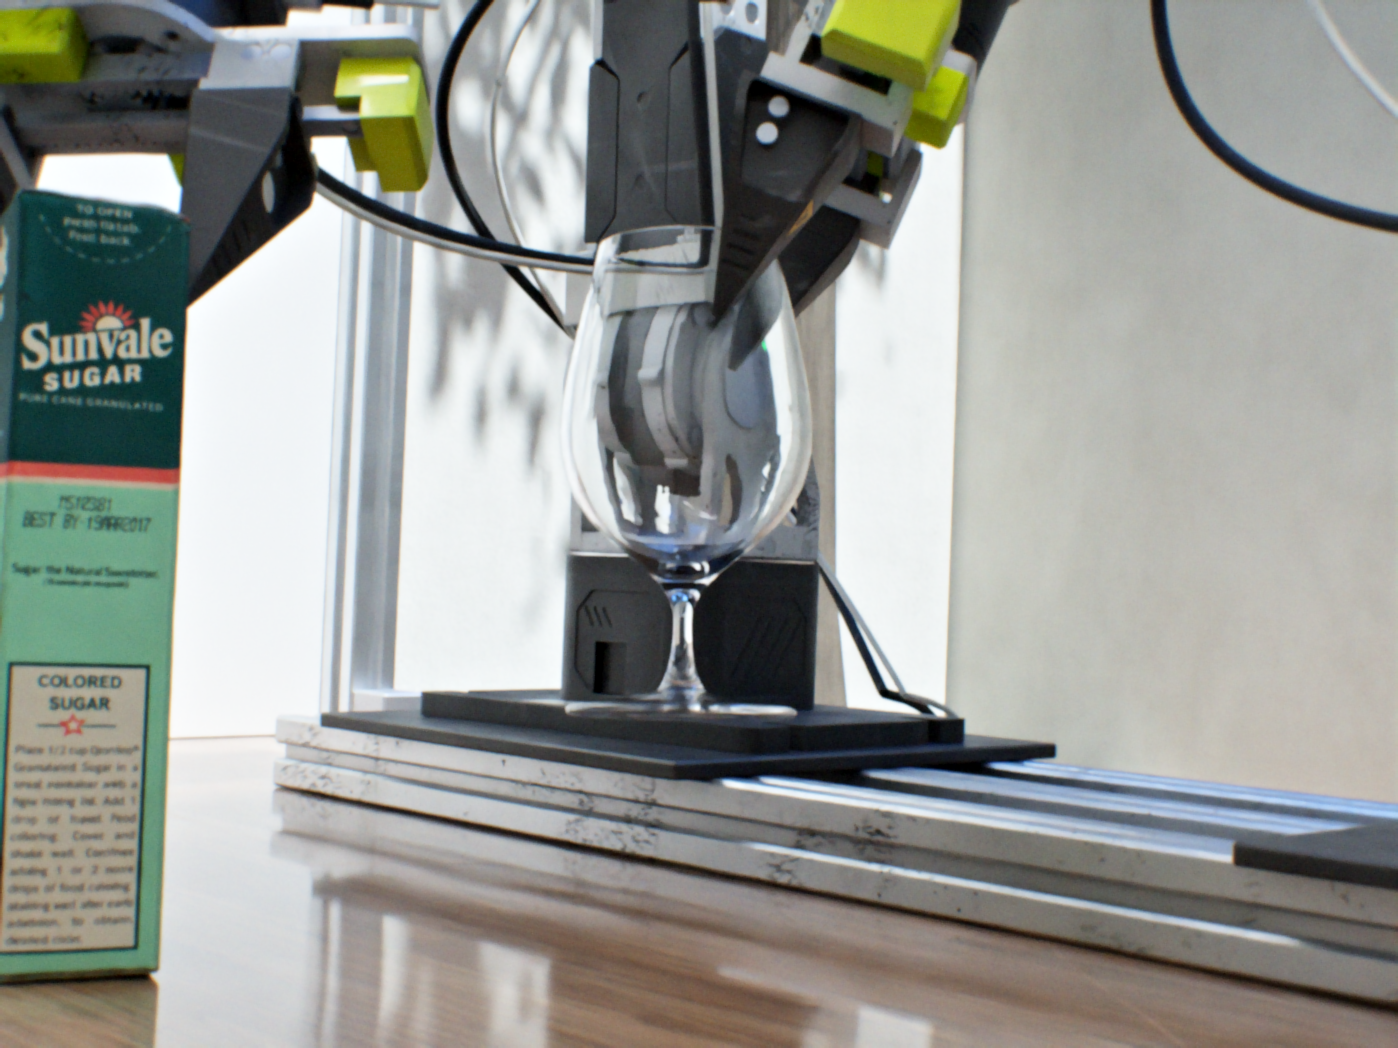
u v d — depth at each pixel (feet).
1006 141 13.266
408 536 10.423
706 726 2.181
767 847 1.987
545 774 2.248
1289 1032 1.401
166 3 1.709
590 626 2.435
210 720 3.364
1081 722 12.552
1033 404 12.976
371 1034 1.285
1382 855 1.490
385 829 2.286
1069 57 12.907
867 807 1.889
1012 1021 1.400
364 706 3.419
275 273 3.451
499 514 10.832
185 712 3.331
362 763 2.549
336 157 3.538
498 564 10.828
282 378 3.461
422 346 10.482
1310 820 1.885
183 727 3.328
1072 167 12.841
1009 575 13.049
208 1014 1.322
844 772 2.224
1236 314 11.863
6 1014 1.299
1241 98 11.918
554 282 11.093
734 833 2.043
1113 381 12.508
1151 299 12.326
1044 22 13.078
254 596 3.423
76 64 1.699
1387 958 1.500
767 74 1.696
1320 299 11.449
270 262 3.444
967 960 1.624
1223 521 11.854
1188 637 11.994
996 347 13.236
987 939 1.725
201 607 3.351
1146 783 2.206
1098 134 12.699
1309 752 11.347
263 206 1.626
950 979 1.542
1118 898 1.696
